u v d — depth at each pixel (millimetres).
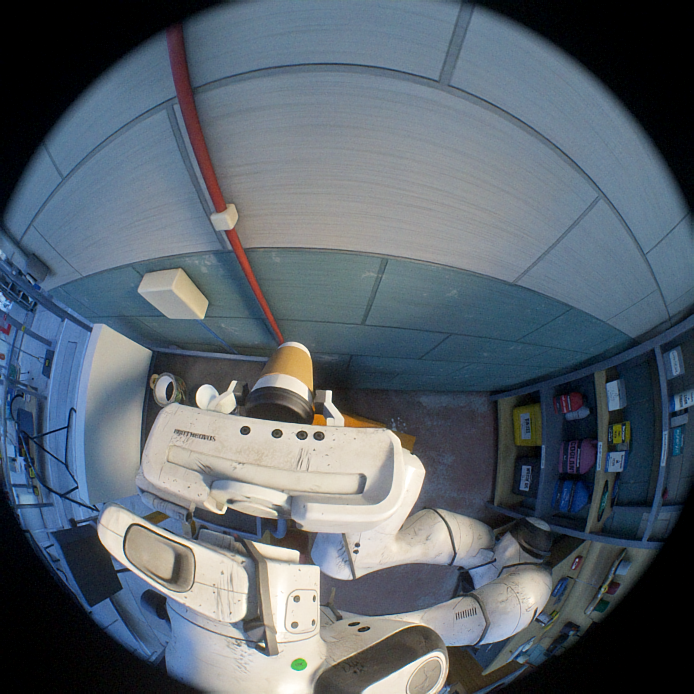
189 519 96
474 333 497
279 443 141
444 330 495
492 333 488
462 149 122
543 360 677
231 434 139
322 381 1183
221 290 366
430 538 250
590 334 407
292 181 174
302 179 173
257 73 60
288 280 343
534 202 147
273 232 243
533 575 108
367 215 218
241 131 112
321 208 210
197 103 69
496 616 73
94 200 105
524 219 175
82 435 241
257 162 148
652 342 240
